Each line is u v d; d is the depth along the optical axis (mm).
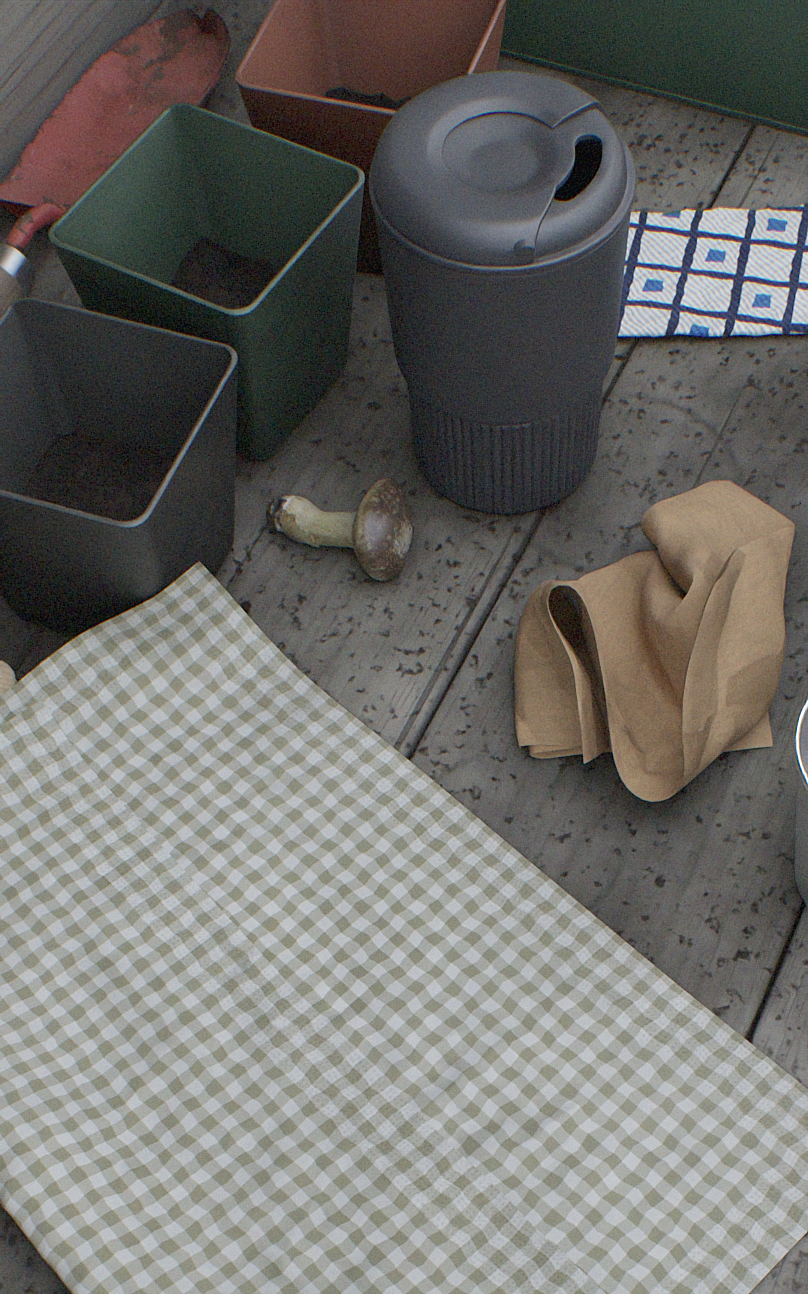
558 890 599
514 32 784
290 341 647
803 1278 538
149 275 678
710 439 692
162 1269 536
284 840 609
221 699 635
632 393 704
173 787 619
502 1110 563
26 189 749
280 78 694
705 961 588
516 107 581
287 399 671
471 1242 542
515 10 775
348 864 604
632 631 643
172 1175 552
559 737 620
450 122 578
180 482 583
